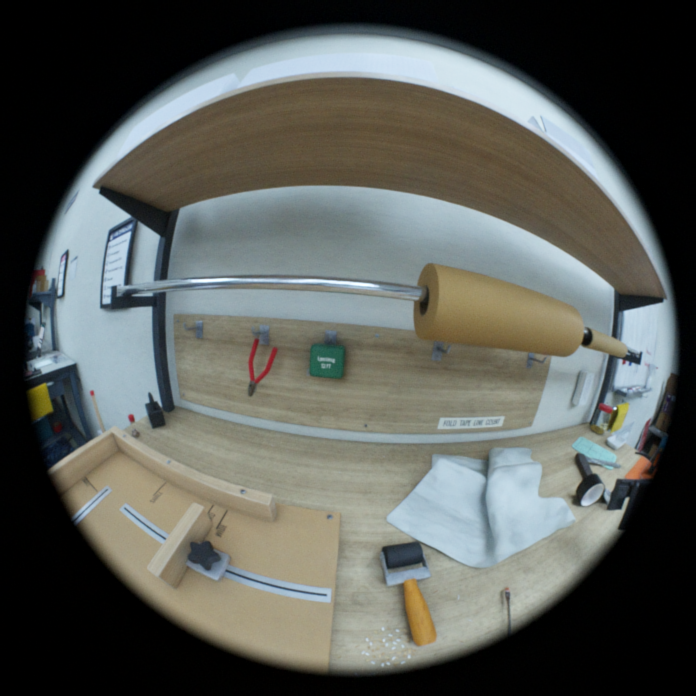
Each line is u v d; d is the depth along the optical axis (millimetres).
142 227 377
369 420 448
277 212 385
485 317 213
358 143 199
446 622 71
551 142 80
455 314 214
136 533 96
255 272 410
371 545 205
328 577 141
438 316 217
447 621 72
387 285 247
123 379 474
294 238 396
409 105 116
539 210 228
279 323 414
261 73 86
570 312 213
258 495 213
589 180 86
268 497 214
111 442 195
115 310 427
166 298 421
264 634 50
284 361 428
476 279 216
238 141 170
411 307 419
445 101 96
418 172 250
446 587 124
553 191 160
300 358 426
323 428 472
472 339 237
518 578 96
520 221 296
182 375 442
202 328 417
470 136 139
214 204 376
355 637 67
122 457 201
